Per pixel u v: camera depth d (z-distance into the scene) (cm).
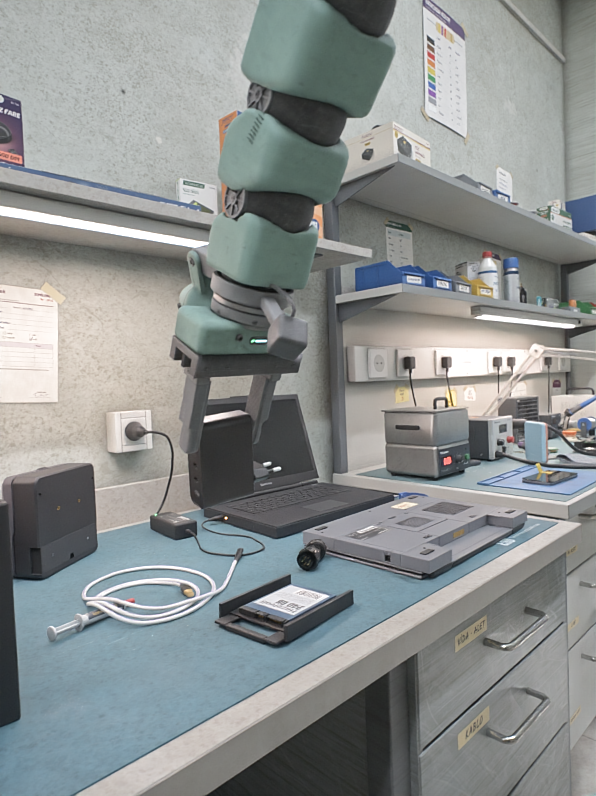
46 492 79.8
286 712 46.7
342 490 121.3
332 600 62.9
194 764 40.2
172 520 99.0
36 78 99.8
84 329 105.9
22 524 78.4
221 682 50.1
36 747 42.0
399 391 172.8
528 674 88.5
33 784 38.1
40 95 100.3
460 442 142.5
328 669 52.0
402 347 168.6
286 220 40.6
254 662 53.4
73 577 79.5
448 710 71.0
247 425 51.9
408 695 66.9
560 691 98.1
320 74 34.6
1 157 83.6
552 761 95.4
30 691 49.9
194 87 123.8
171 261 119.5
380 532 85.7
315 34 33.1
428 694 67.7
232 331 43.5
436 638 63.5
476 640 76.3
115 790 37.5
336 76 35.3
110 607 64.0
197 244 97.6
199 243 97.0
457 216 180.7
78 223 82.4
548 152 267.7
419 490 132.2
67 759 40.5
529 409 205.4
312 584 73.1
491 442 160.4
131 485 110.3
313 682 49.9
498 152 229.9
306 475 131.1
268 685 49.5
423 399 182.5
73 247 104.5
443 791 70.1
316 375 151.7
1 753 41.5
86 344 106.2
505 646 75.9
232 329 43.4
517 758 85.5
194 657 54.9
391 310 170.0
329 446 155.4
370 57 35.7
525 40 249.1
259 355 46.5
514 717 84.8
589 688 132.0
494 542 86.4
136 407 113.6
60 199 79.1
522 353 229.7
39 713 46.4
